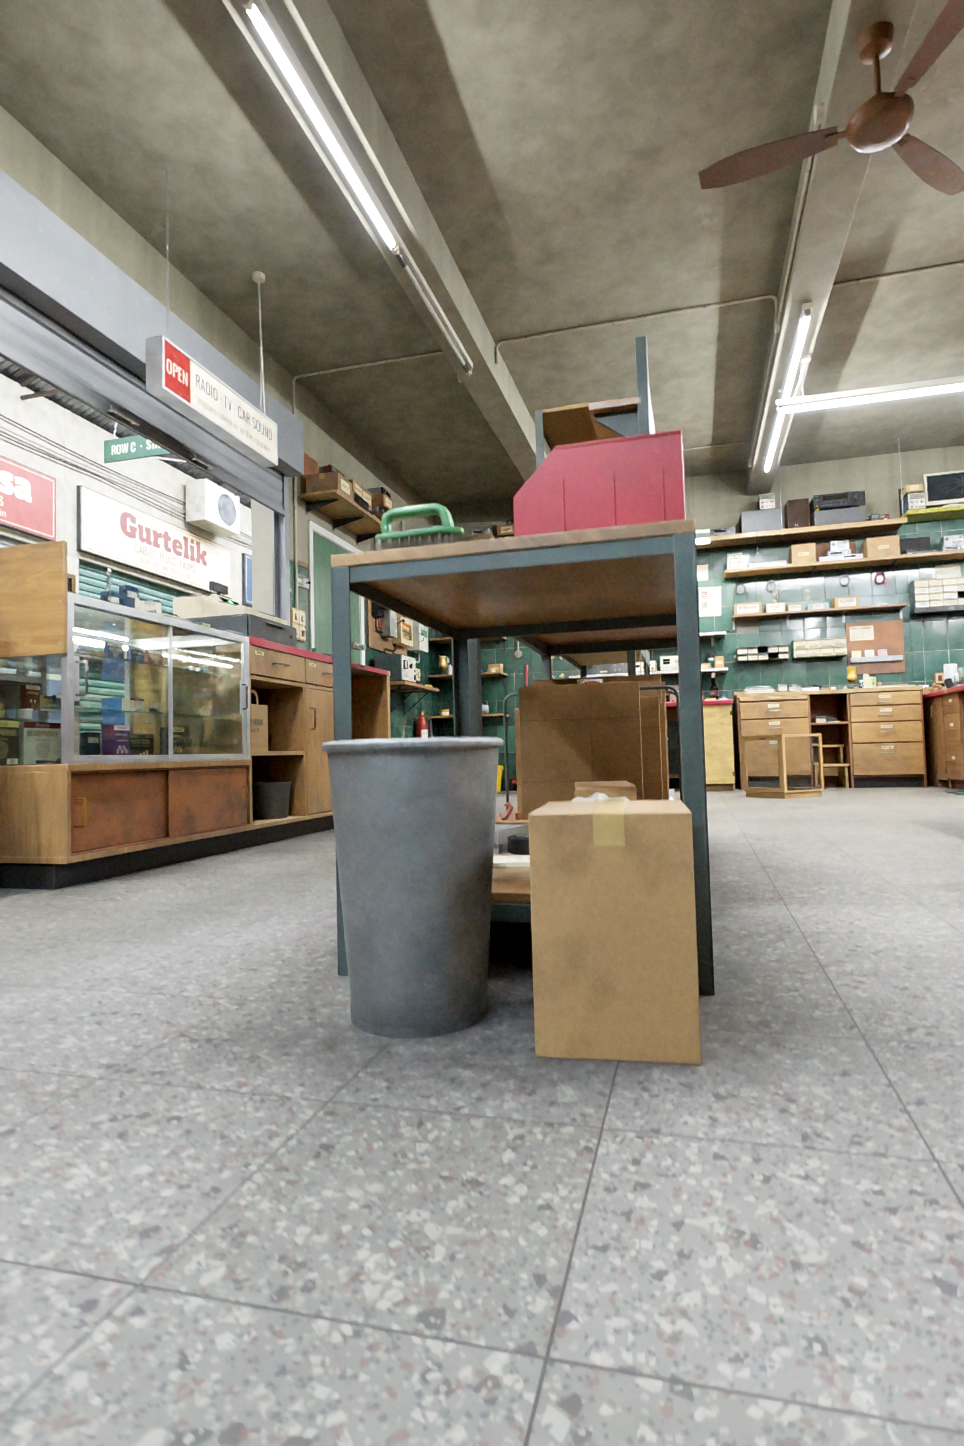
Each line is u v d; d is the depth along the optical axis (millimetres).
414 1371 470
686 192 3684
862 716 6613
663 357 5228
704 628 7438
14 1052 1014
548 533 1269
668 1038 921
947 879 2103
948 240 4089
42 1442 428
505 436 5855
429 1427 431
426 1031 1027
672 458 1234
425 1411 441
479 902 1074
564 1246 585
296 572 5261
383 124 3184
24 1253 594
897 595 7008
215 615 3426
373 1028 1042
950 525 6915
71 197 3443
